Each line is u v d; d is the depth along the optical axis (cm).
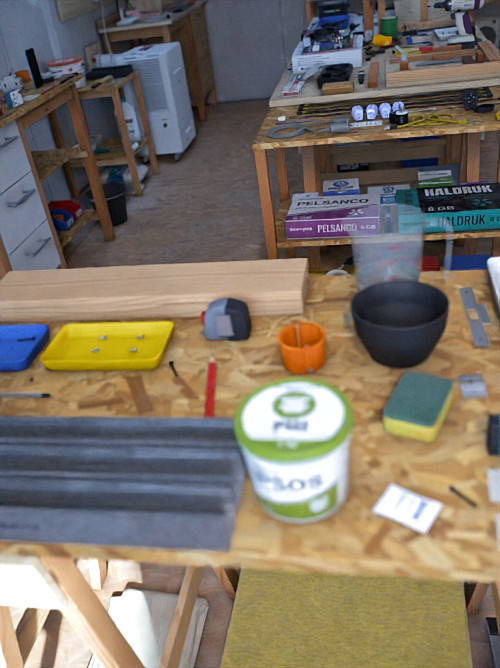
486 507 69.9
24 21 363.1
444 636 130.8
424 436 78.8
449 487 72.9
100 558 73.3
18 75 307.2
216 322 102.2
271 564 68.9
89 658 147.8
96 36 454.9
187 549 70.4
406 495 71.9
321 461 65.9
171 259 321.2
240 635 136.8
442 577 65.6
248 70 564.9
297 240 217.2
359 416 84.9
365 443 80.6
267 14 537.8
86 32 439.5
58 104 295.9
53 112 385.2
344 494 72.7
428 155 329.9
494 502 70.3
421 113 203.9
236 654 133.4
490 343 94.5
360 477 75.9
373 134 192.3
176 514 68.3
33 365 105.9
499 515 68.7
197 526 68.0
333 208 218.7
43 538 73.6
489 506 69.9
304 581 145.8
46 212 282.3
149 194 405.6
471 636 140.3
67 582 95.4
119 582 164.1
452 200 210.3
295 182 389.3
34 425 86.9
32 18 371.5
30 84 302.8
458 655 127.2
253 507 74.2
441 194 215.6
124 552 71.9
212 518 67.1
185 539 69.5
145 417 82.6
